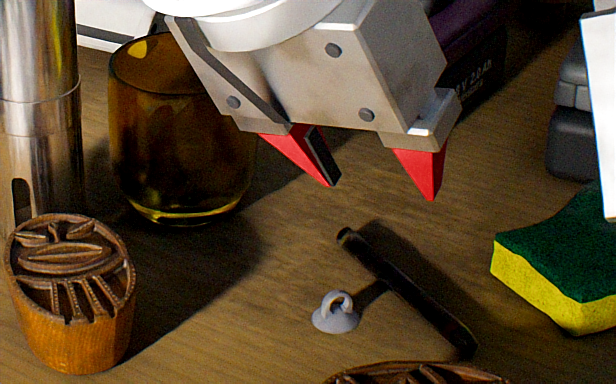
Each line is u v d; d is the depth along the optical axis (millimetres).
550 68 821
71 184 644
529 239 595
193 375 559
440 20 733
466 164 716
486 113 770
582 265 573
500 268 606
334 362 562
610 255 579
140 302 612
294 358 567
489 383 487
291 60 454
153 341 583
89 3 814
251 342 579
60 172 637
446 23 729
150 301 612
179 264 640
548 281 573
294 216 676
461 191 690
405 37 443
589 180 678
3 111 622
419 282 615
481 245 640
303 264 635
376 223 665
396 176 708
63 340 548
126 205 693
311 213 678
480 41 762
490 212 668
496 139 740
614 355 550
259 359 567
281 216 677
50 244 595
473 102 784
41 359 566
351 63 435
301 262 636
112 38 812
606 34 304
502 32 787
